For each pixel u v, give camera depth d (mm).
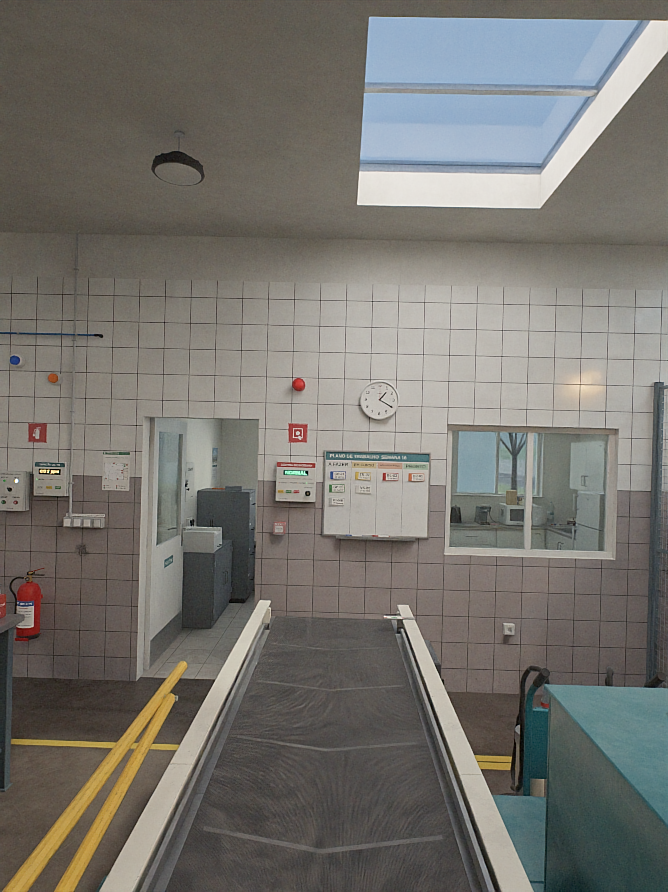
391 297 4303
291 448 4318
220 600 5967
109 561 4343
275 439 4320
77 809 1133
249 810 1338
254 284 4321
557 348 4282
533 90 2872
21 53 2356
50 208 3892
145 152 3120
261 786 1434
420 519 4290
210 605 5646
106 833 2621
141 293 4336
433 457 4299
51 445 4349
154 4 2076
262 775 1483
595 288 4277
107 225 4165
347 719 1807
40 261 4349
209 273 4327
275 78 2471
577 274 4279
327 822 1302
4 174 3419
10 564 4356
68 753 3293
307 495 4213
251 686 2039
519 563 4290
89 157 3190
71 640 4349
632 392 4273
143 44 2284
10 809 2775
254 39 2240
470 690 4297
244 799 1379
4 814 2736
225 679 1969
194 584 5648
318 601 4316
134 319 4337
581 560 4282
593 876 1130
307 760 1561
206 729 1614
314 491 4240
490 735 3639
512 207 3690
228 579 6372
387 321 4304
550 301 4283
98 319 4342
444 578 4299
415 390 4301
